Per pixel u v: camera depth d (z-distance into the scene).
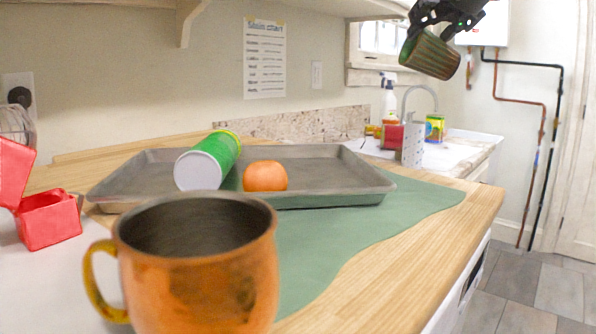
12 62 0.586
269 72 1.156
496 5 1.884
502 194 0.481
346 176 0.546
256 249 0.165
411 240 0.343
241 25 1.028
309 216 0.405
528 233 2.149
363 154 1.049
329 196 0.416
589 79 1.712
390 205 0.438
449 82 2.385
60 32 0.649
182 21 0.820
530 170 2.093
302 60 1.269
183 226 0.231
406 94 1.851
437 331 0.319
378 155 1.035
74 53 0.685
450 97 2.405
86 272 0.173
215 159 0.434
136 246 0.203
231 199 0.225
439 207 0.428
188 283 0.146
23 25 0.584
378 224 0.382
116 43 0.755
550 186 2.011
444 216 0.401
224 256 0.148
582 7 1.628
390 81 1.450
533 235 2.085
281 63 1.189
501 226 2.285
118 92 0.787
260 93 1.144
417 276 0.278
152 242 0.217
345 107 1.504
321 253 0.319
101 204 0.383
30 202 0.323
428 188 0.502
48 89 0.658
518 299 1.623
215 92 1.010
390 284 0.269
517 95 2.065
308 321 0.227
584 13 1.630
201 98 0.977
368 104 1.651
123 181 0.490
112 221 0.376
